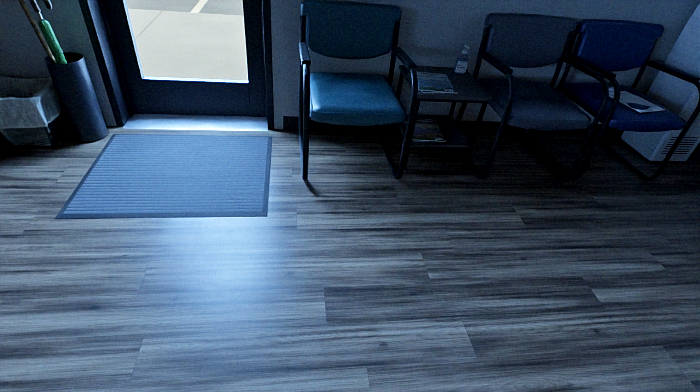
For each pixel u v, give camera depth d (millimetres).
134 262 1692
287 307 1582
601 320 1671
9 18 2100
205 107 2698
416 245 1927
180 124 2622
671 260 2007
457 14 2365
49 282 1575
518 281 1802
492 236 2029
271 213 2016
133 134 2476
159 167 2223
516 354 1509
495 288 1757
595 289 1806
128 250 1741
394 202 2178
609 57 2517
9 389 1251
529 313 1666
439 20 2374
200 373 1344
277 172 2302
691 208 2391
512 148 2780
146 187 2076
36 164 2160
